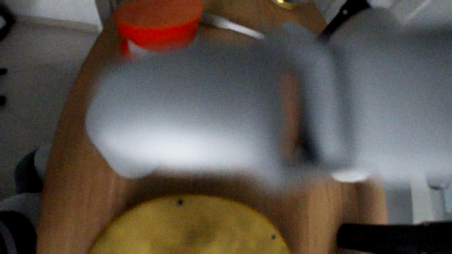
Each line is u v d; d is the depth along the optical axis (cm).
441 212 15.4
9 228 9.0
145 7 9.9
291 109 17.5
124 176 10.7
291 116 17.1
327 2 174.7
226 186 12.8
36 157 18.7
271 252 9.9
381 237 9.2
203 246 9.0
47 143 72.8
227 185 12.8
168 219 9.1
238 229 10.0
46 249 7.0
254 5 24.2
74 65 94.4
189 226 9.3
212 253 9.0
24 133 68.5
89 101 11.9
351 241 11.8
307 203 14.0
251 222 10.4
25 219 11.6
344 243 12.4
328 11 185.7
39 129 73.2
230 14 21.2
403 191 49.3
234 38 19.3
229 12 21.4
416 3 46.4
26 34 88.1
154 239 8.4
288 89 18.5
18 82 75.4
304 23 27.1
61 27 99.3
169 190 11.5
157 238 8.5
